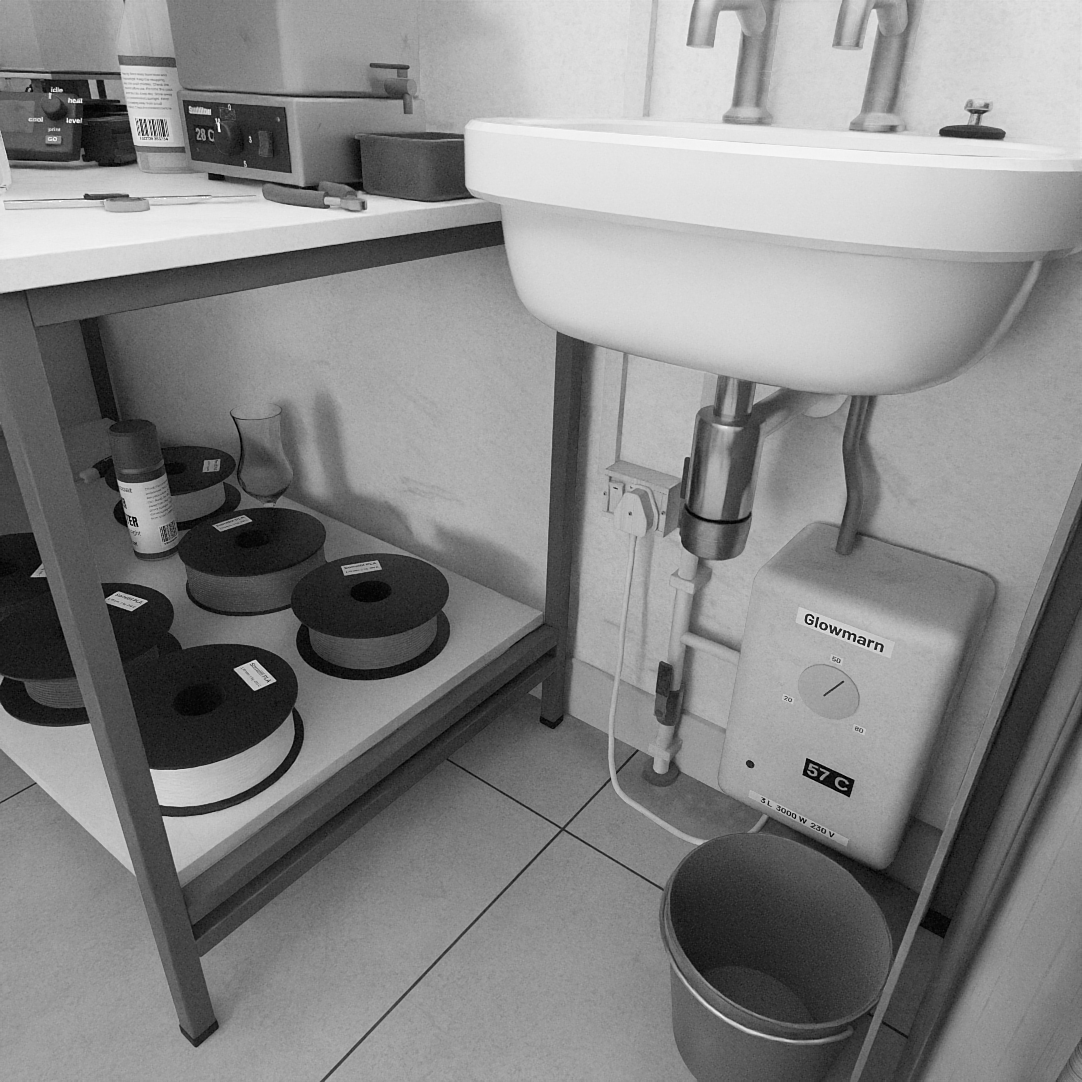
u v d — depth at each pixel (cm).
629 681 118.8
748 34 72.6
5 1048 81.4
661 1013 86.8
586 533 113.2
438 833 106.5
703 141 47.1
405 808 110.0
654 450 101.5
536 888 99.7
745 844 85.3
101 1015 84.6
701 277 52.1
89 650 59.3
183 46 75.8
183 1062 80.8
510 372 110.7
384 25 74.7
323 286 126.8
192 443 168.4
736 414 68.5
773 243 47.1
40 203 61.9
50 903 95.7
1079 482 27.9
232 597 111.6
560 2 87.7
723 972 90.6
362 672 102.2
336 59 72.0
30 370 50.3
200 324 150.7
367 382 128.9
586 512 111.8
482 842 105.5
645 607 111.8
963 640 72.5
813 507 91.7
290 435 146.6
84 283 51.2
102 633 59.7
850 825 84.8
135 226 56.8
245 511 125.2
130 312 163.9
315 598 105.1
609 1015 86.4
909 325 48.4
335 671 102.2
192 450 144.6
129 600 103.1
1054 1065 36.5
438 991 88.0
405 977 89.3
